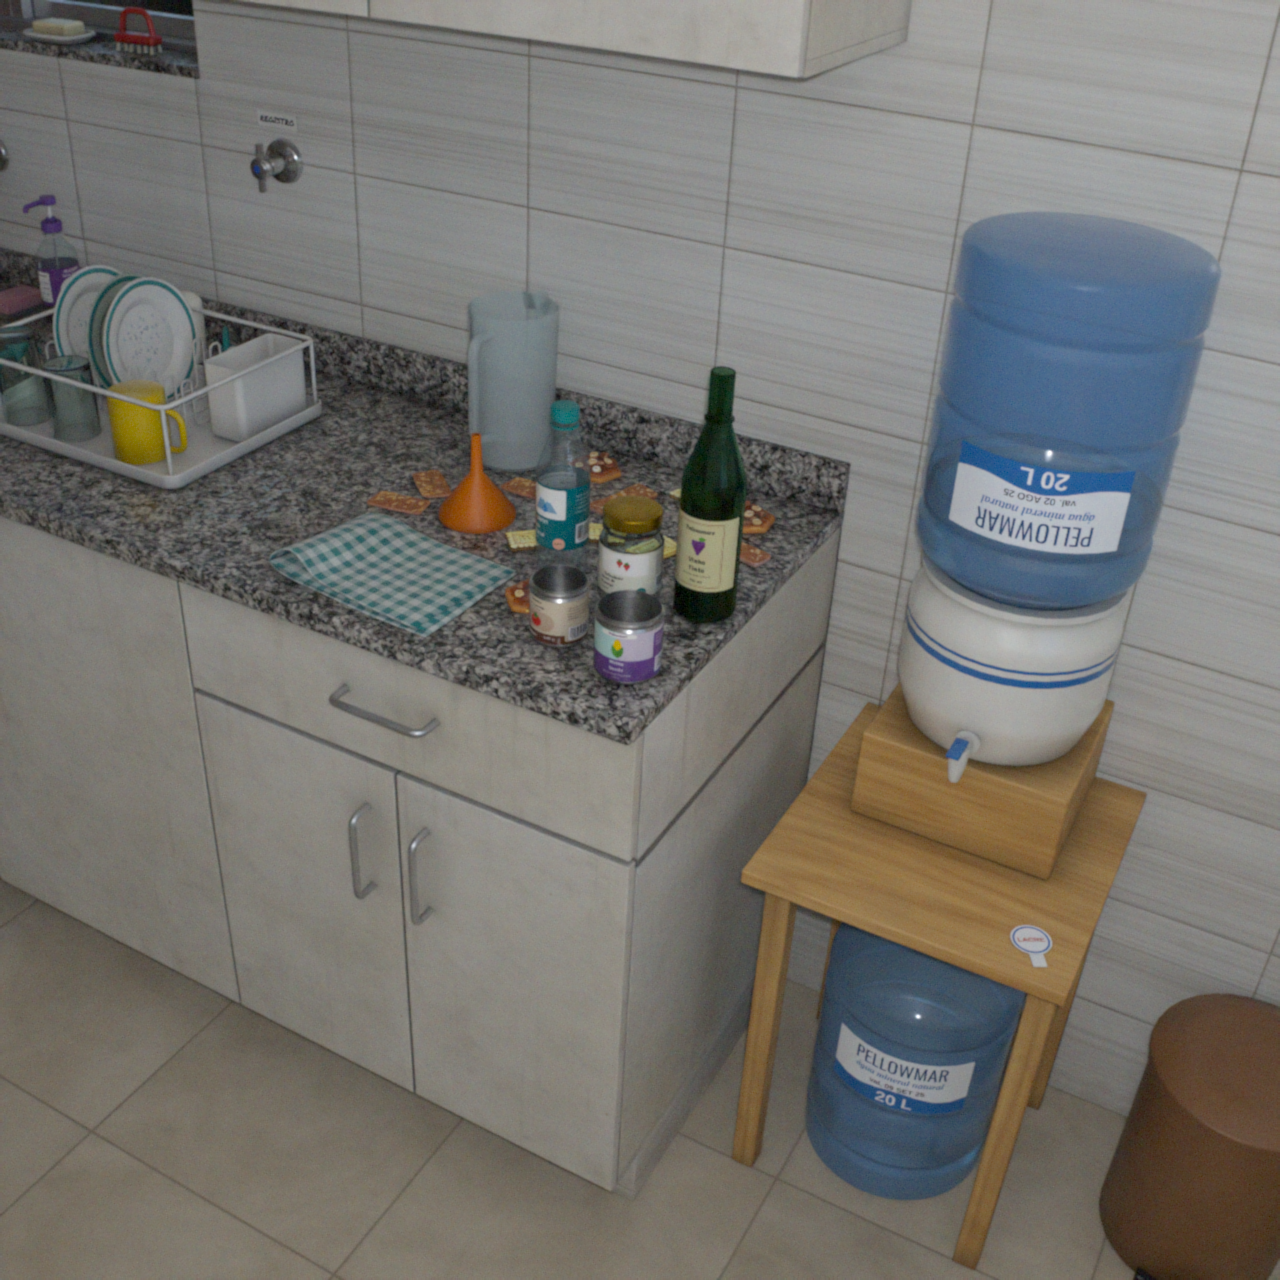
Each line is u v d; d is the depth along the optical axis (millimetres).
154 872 2096
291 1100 2126
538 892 1686
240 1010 2272
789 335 1846
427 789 1699
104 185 2322
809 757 2135
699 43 1394
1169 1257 1875
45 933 2393
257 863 1950
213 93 2124
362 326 2190
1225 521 1677
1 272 2518
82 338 2089
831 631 2025
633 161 1840
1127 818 1832
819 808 1823
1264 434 1609
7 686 2063
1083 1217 2010
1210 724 1805
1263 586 1690
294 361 2039
